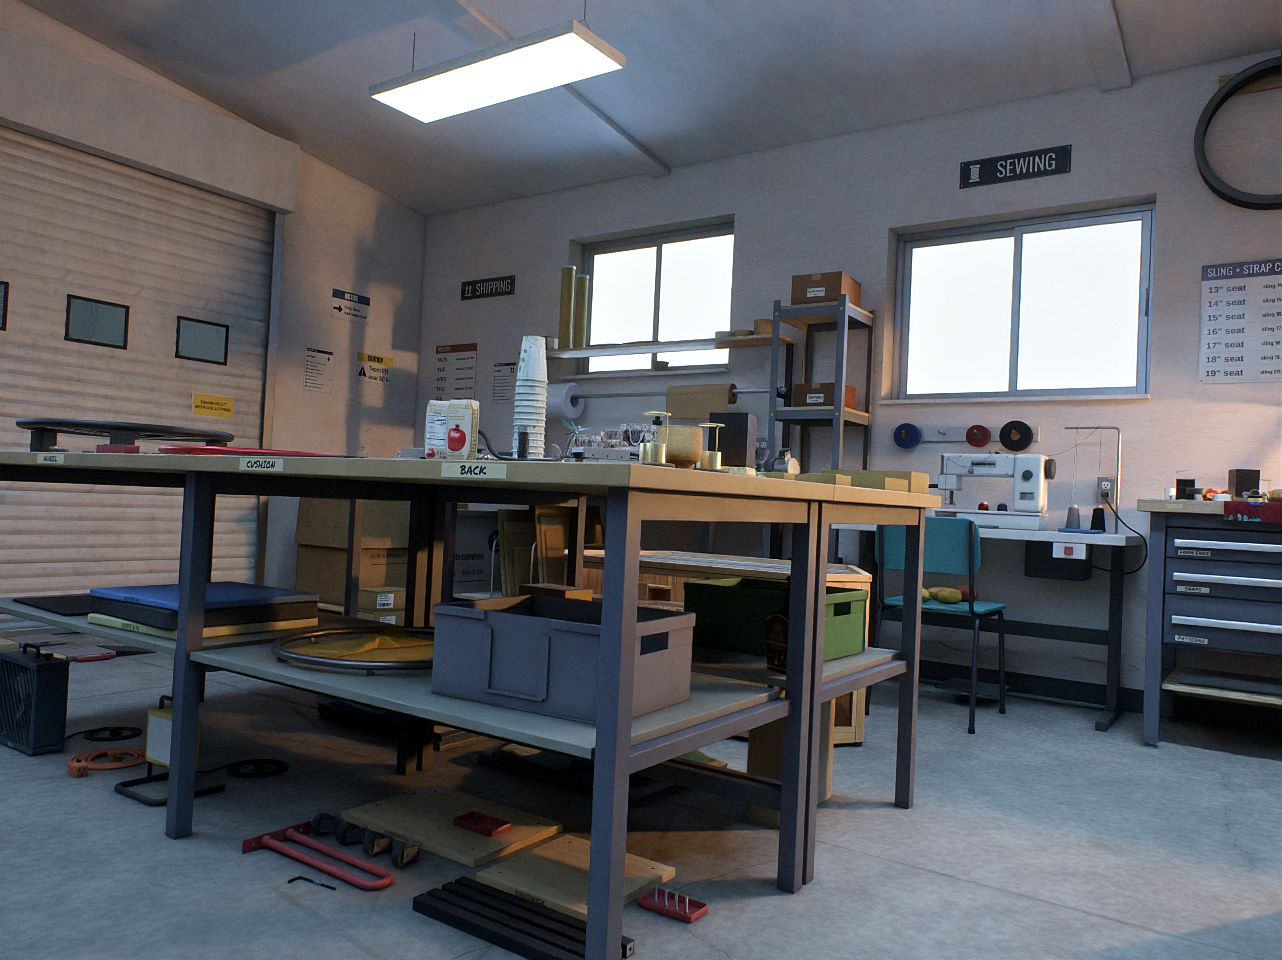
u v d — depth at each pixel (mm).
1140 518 4002
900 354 4811
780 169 5065
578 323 5610
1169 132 4006
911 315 4797
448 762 2762
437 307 6554
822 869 2076
